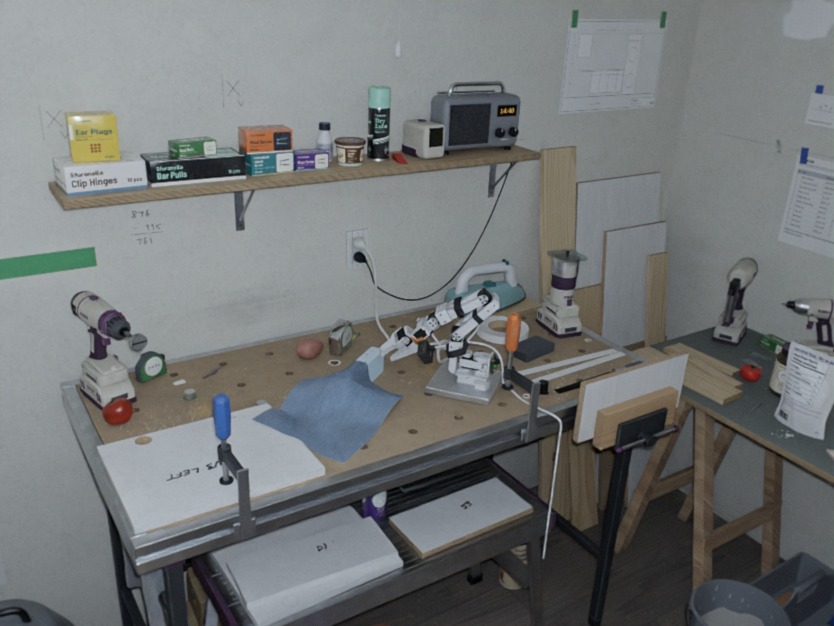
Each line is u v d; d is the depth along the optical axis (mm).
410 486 2168
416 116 2188
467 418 1832
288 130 1861
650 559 2722
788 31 2392
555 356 2153
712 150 2694
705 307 2838
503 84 2201
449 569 1972
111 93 1743
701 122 2711
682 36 2634
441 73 2181
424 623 2411
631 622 2450
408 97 2152
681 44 2645
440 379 1966
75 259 1828
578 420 1884
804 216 2456
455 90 2226
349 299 2288
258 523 1512
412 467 1695
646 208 2800
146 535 1414
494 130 2198
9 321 1800
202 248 1988
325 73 1997
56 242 1793
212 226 1981
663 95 2687
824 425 2028
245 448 1649
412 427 1786
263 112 1946
